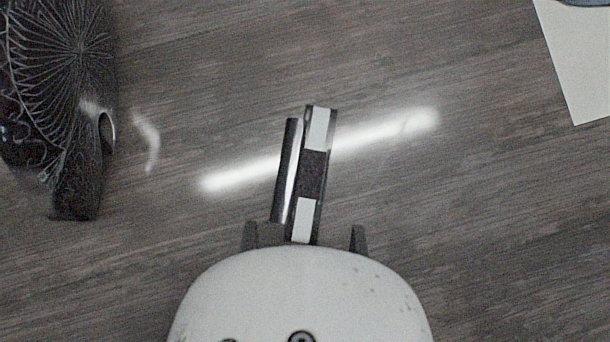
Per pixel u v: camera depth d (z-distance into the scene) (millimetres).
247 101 240
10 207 228
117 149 234
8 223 228
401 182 242
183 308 107
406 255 239
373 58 247
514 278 242
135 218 232
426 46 249
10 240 227
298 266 105
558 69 253
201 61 240
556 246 244
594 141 251
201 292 106
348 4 248
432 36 250
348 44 246
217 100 239
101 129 220
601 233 247
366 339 89
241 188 236
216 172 236
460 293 239
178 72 239
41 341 224
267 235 235
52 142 171
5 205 228
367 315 95
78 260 228
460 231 242
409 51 248
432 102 247
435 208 242
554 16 255
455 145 246
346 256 112
